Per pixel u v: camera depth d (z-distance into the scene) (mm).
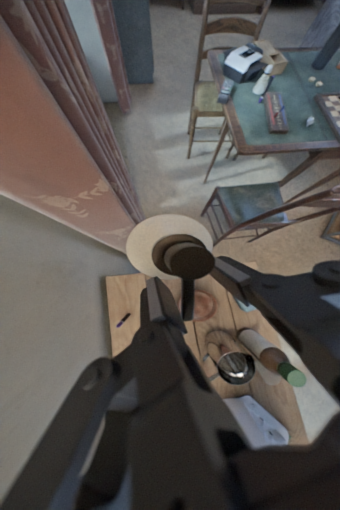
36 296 224
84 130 169
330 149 636
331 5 841
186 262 52
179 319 63
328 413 1045
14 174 139
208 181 1389
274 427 359
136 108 1535
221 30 855
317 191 1405
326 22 828
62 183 166
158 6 1874
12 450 163
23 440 175
